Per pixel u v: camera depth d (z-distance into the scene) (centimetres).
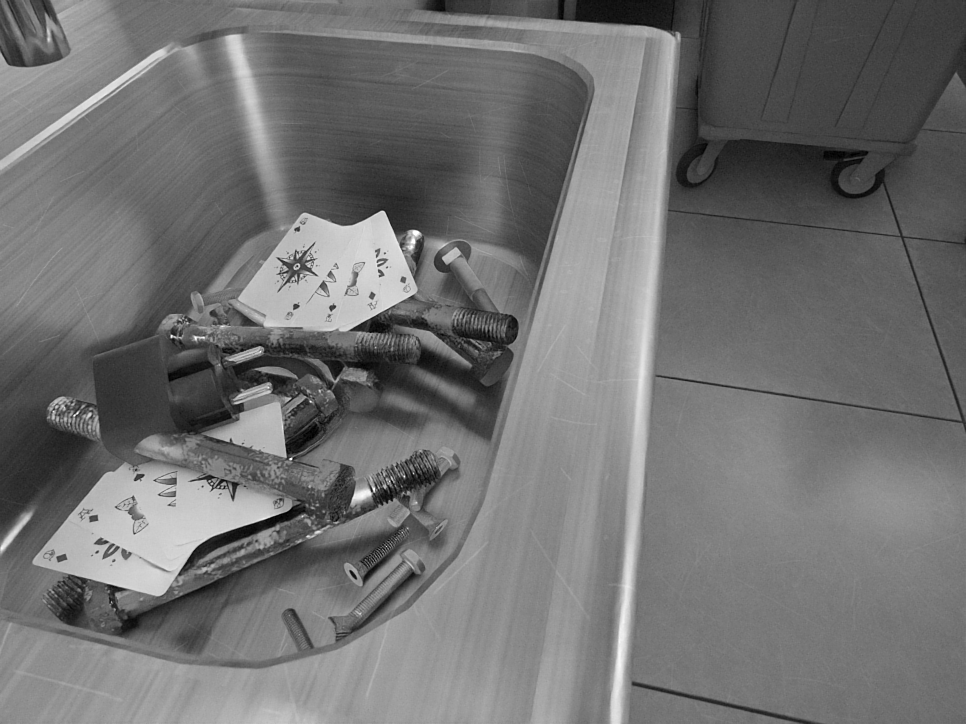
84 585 26.6
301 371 36.3
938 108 216.7
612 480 16.4
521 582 14.8
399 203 43.2
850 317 148.0
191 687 13.3
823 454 122.5
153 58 35.3
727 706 93.2
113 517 27.7
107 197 32.9
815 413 129.2
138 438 27.9
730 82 159.9
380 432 33.4
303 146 42.1
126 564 26.0
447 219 43.2
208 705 13.1
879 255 163.3
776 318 148.0
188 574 26.1
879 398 131.6
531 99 37.1
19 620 14.4
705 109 167.9
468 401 34.7
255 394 30.2
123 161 33.7
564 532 15.6
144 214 35.4
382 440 33.0
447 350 37.3
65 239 30.8
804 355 140.0
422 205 42.9
